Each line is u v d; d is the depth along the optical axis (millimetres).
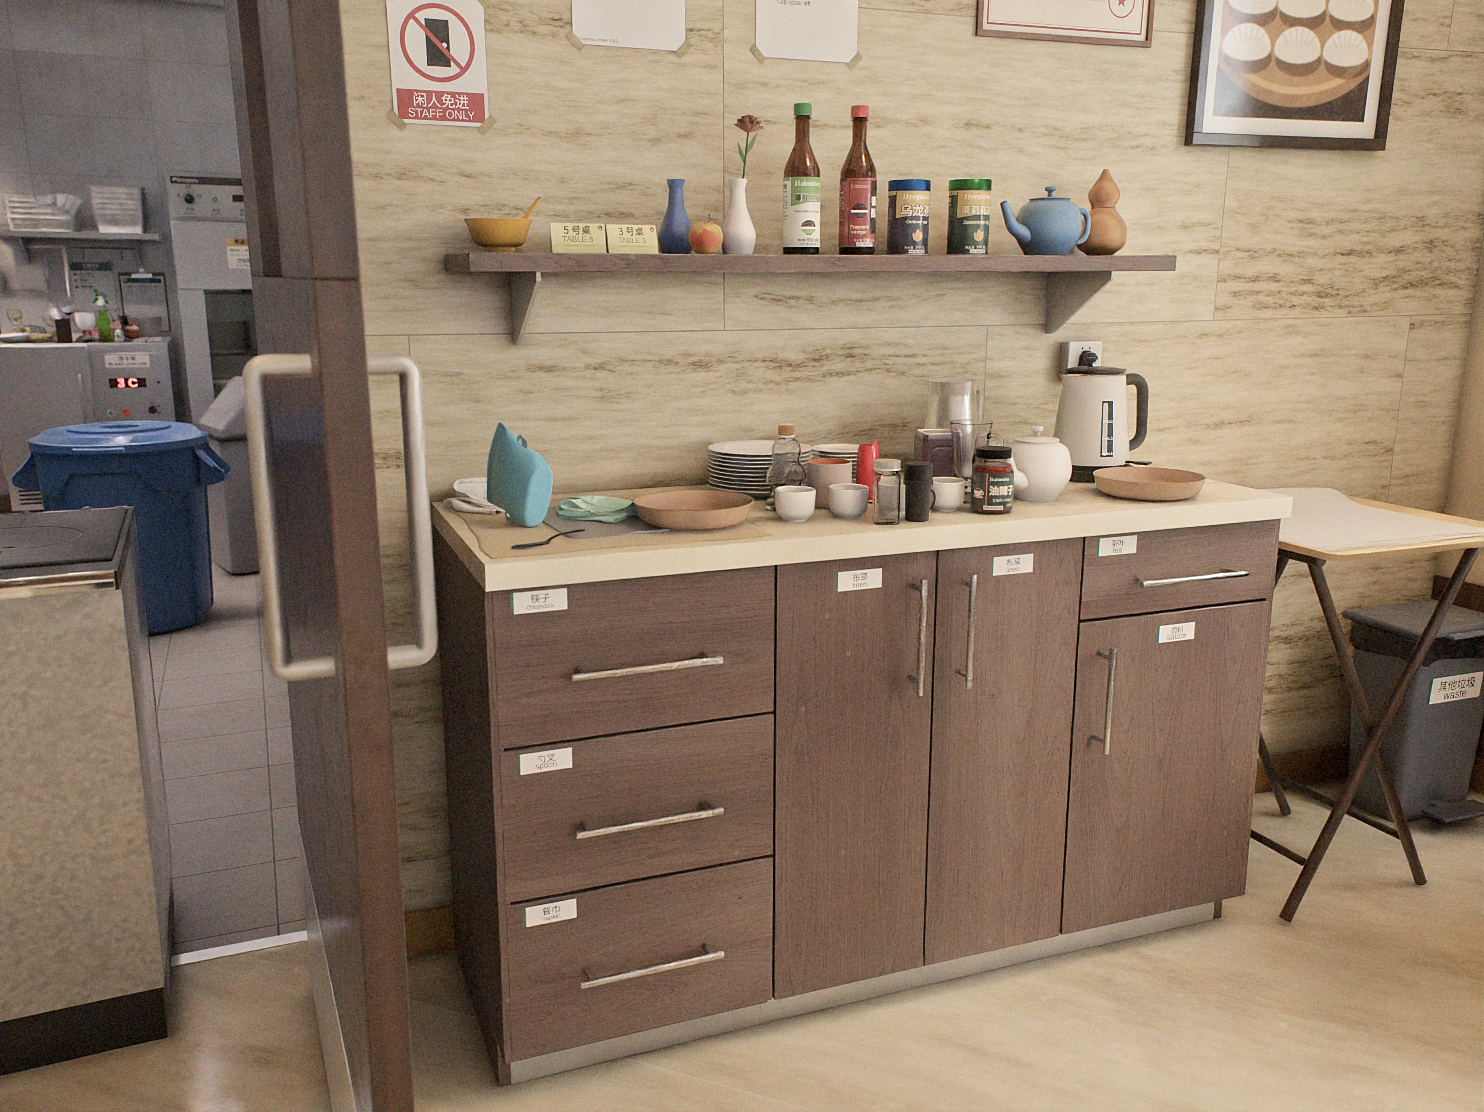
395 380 2205
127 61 6684
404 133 2127
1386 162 2933
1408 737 2969
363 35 2073
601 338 2326
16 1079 2084
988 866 2253
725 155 2342
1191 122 2691
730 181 2199
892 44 2420
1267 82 2748
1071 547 2173
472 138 2169
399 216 2151
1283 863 2823
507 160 2198
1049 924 2336
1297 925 2557
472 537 1954
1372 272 2988
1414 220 3001
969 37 2476
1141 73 2639
